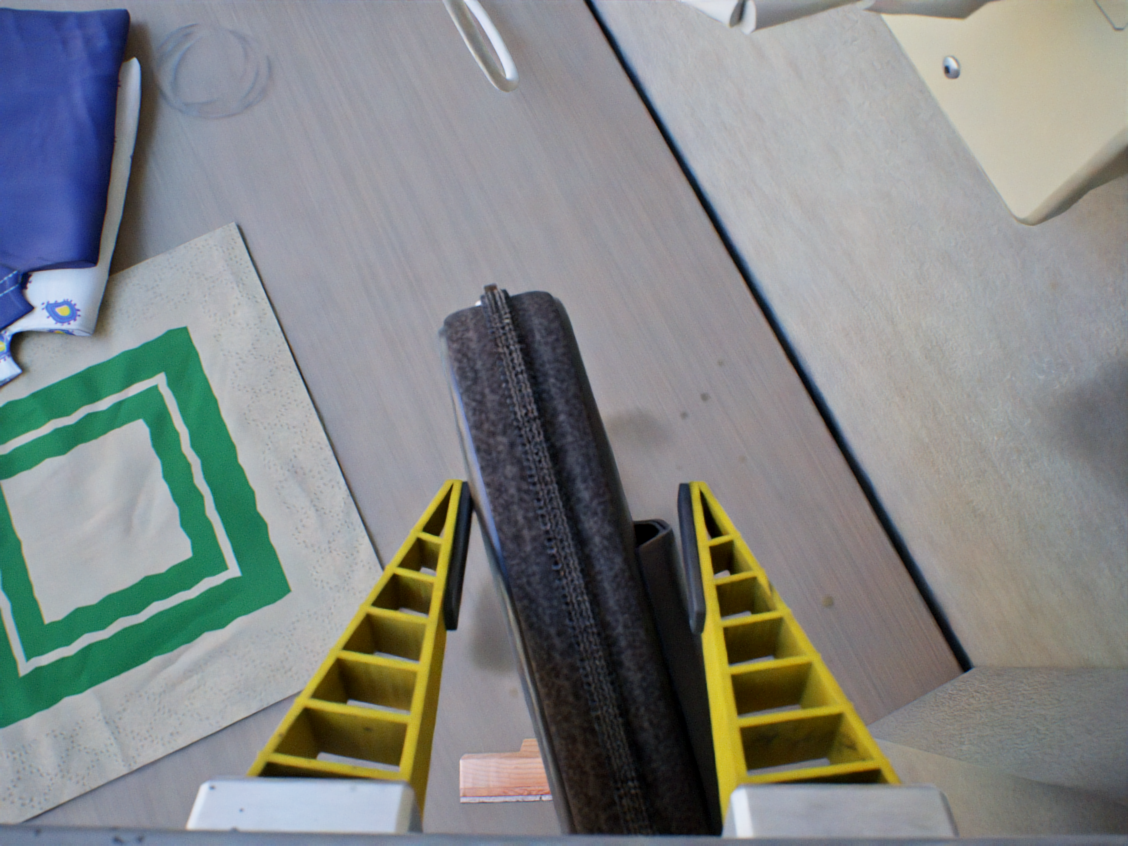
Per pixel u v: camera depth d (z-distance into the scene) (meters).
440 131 0.449
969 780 0.278
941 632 0.393
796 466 0.410
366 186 0.440
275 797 0.114
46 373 0.409
